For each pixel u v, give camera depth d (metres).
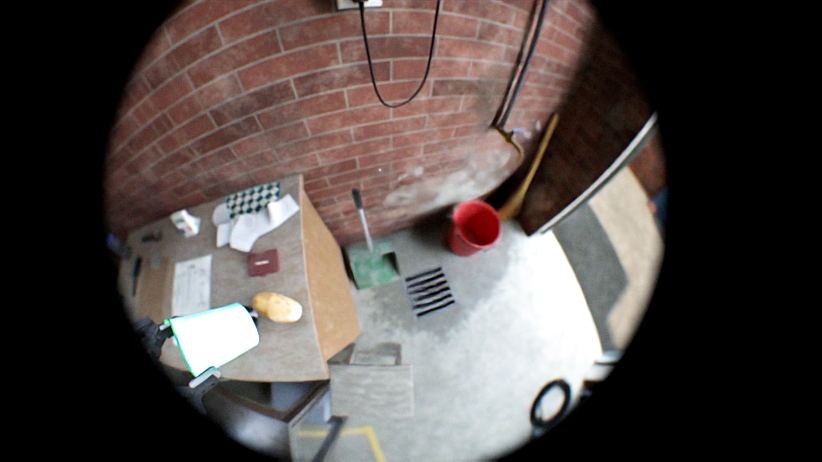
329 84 0.409
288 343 0.321
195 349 0.094
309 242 0.579
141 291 0.304
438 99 0.530
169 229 0.470
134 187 0.334
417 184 0.885
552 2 0.251
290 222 0.498
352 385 0.467
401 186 0.859
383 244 1.147
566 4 0.243
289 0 0.221
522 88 0.543
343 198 0.812
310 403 0.332
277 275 0.413
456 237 0.988
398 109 0.528
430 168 0.811
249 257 0.420
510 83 0.519
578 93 0.578
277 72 0.339
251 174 0.547
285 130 0.472
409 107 0.532
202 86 0.277
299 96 0.408
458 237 1.004
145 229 0.460
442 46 0.387
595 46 0.358
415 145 0.672
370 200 0.884
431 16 0.316
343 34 0.318
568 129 0.717
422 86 0.449
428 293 1.100
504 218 1.223
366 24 0.311
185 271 0.388
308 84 0.391
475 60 0.433
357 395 0.444
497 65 0.454
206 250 0.437
